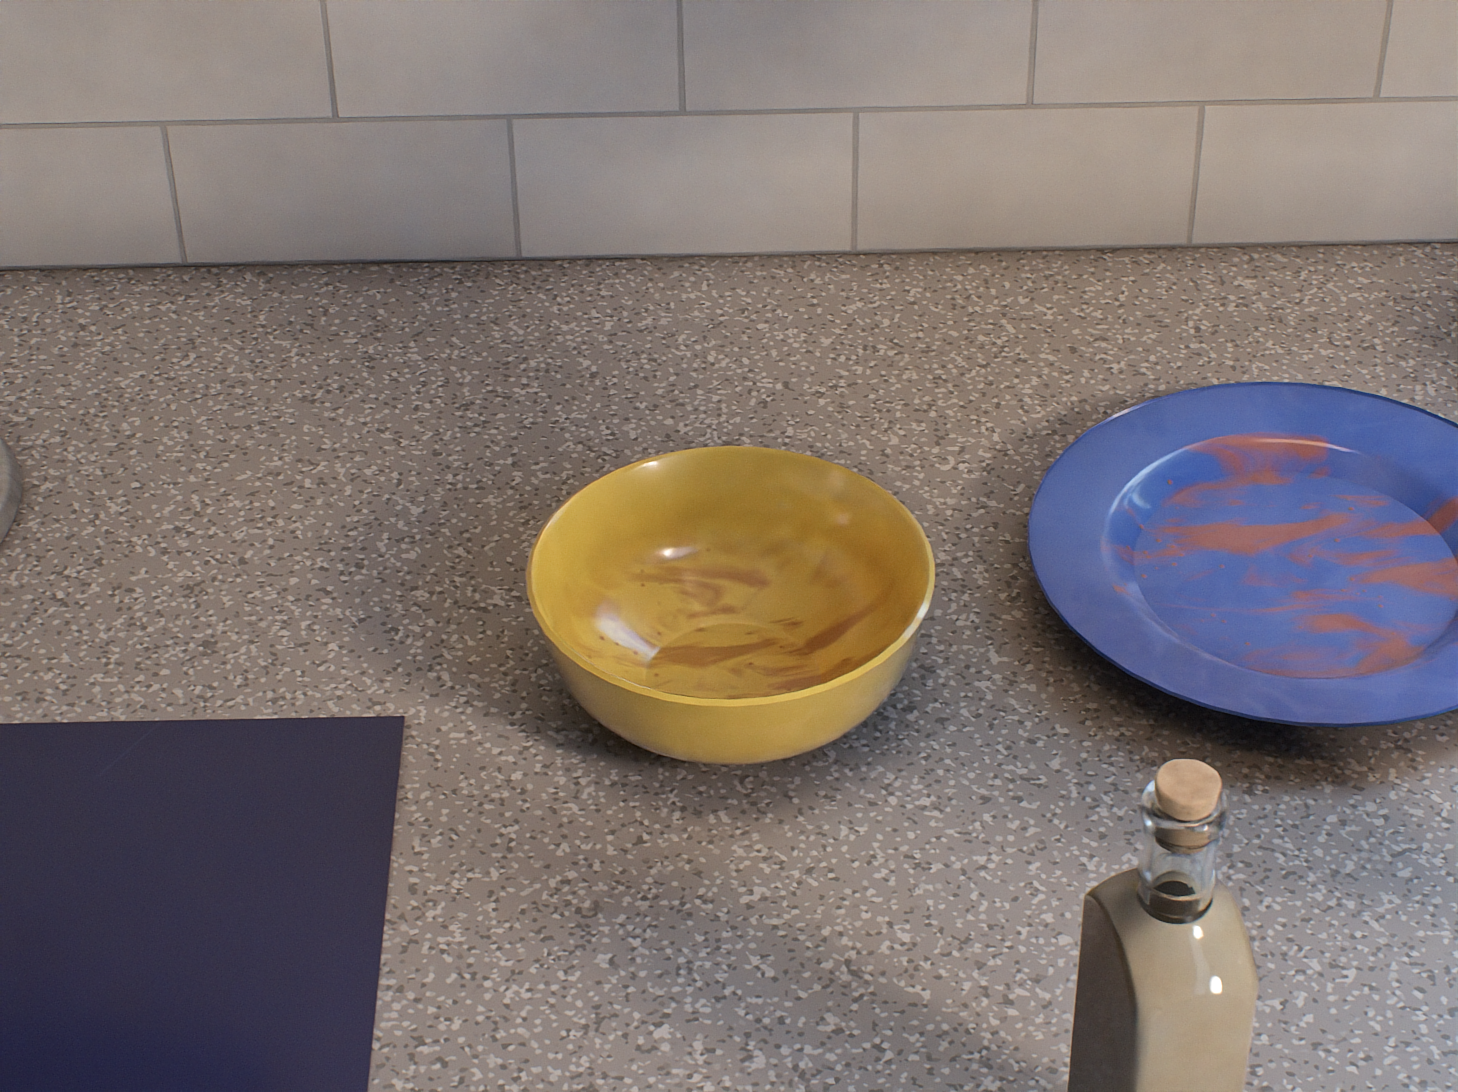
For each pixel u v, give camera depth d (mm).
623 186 1355
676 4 1297
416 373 1315
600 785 1117
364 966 1047
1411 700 1119
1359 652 1159
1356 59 1318
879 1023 1026
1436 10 1303
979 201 1362
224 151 1341
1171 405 1258
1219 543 1210
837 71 1319
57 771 1125
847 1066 1012
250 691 1159
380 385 1309
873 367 1313
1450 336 1324
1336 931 1055
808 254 1387
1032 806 1105
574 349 1327
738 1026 1026
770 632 1170
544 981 1043
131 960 1051
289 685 1161
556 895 1074
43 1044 1022
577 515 1148
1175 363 1312
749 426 1282
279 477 1260
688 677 1151
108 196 1356
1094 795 1108
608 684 1069
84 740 1137
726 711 1060
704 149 1343
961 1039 1020
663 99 1327
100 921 1066
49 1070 1014
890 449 1268
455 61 1314
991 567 1209
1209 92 1327
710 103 1328
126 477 1262
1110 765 1120
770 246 1377
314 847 1092
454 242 1373
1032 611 1188
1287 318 1336
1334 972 1040
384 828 1099
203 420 1291
